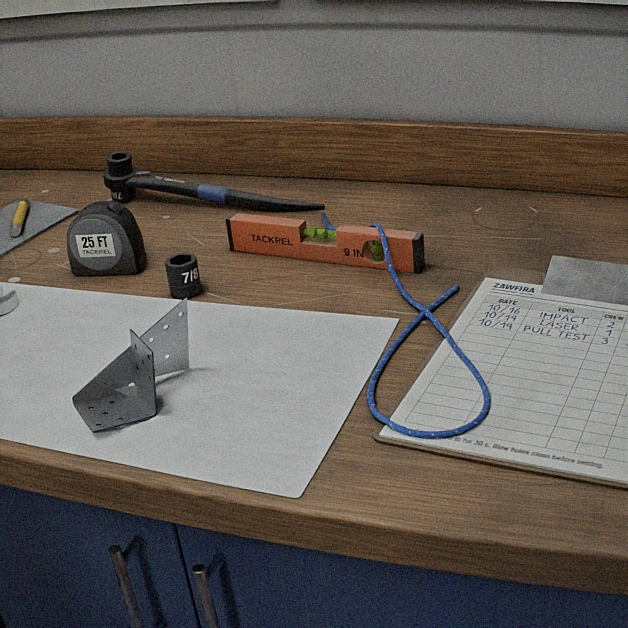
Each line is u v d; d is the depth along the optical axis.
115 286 1.086
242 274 1.081
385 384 0.867
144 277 1.099
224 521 0.764
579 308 0.938
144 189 1.337
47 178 1.423
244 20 1.252
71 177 1.414
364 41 1.211
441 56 1.185
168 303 1.036
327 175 1.298
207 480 0.770
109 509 0.870
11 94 1.436
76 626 0.990
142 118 1.358
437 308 0.976
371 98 1.245
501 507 0.709
